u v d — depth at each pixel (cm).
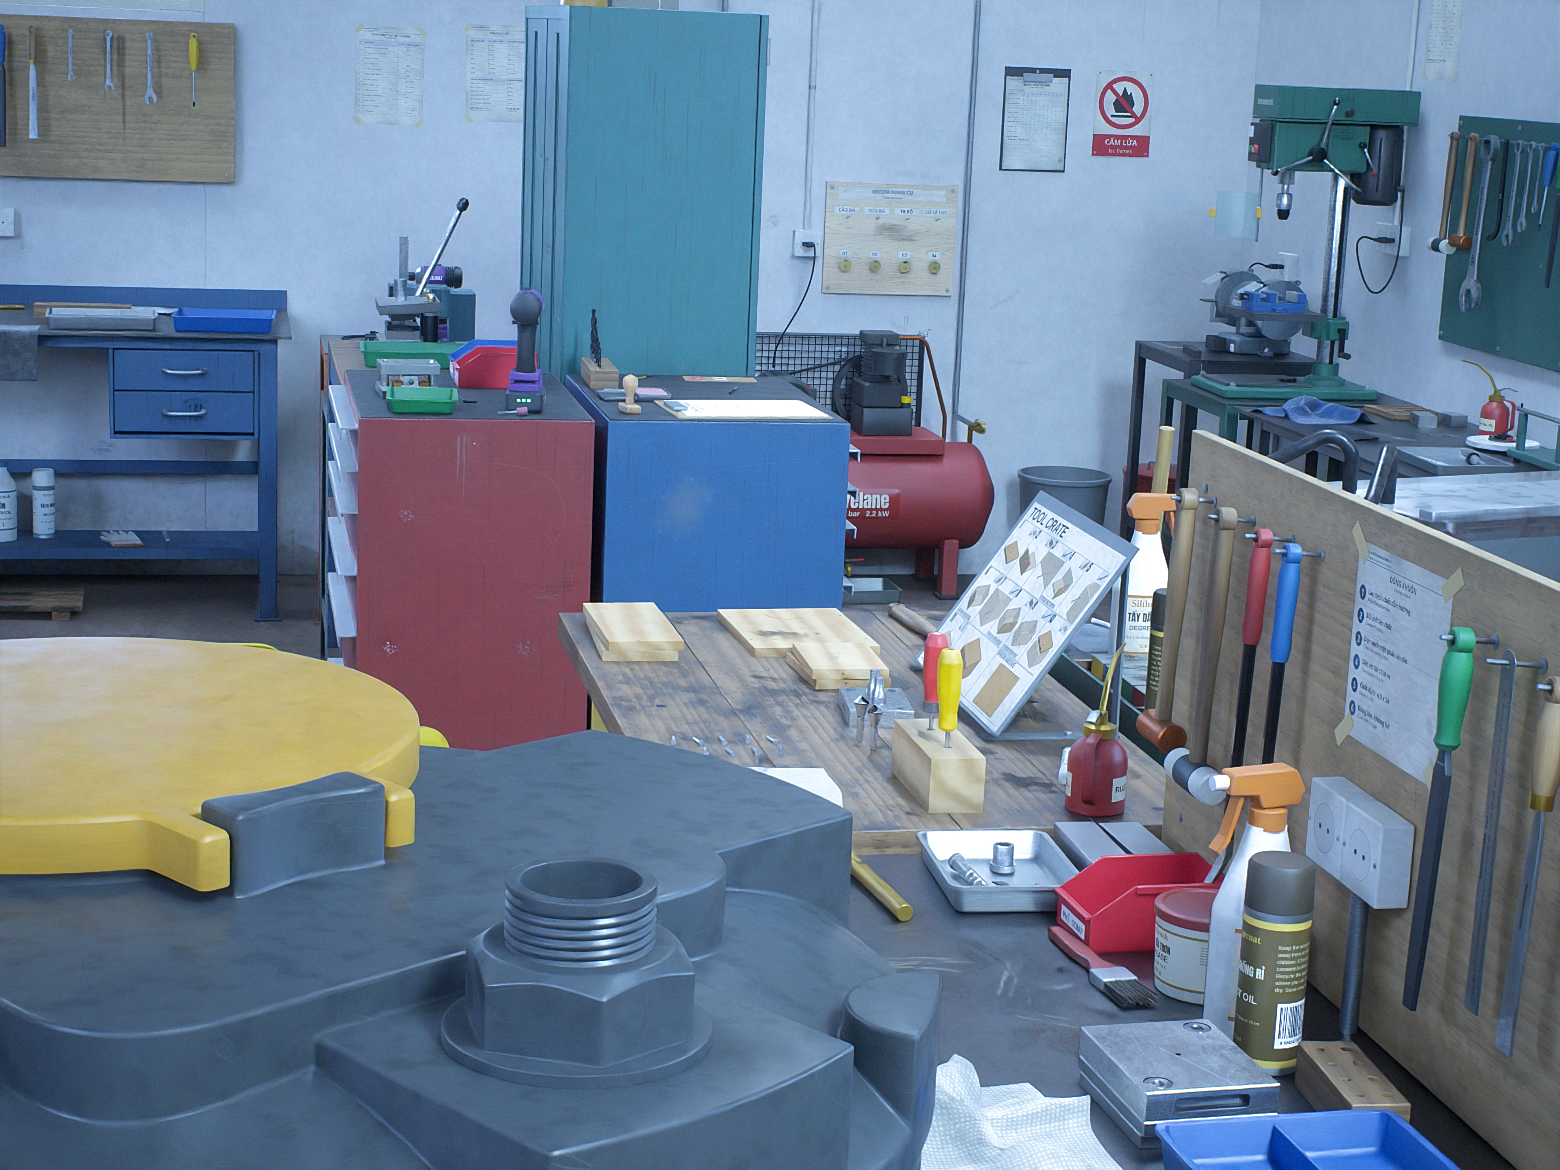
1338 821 258.6
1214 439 301.7
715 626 419.9
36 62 781.5
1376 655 258.7
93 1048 142.1
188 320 747.7
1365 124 738.3
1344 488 508.6
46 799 167.0
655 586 523.3
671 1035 147.7
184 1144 141.8
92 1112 142.9
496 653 519.0
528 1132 137.5
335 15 800.2
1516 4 687.9
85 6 786.0
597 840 178.9
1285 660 272.4
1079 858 301.7
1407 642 251.9
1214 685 292.2
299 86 802.5
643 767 206.3
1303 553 270.9
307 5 797.9
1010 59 846.0
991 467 874.1
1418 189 744.8
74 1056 142.5
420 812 183.5
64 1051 142.6
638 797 198.2
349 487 538.2
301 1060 148.7
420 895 166.1
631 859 175.1
